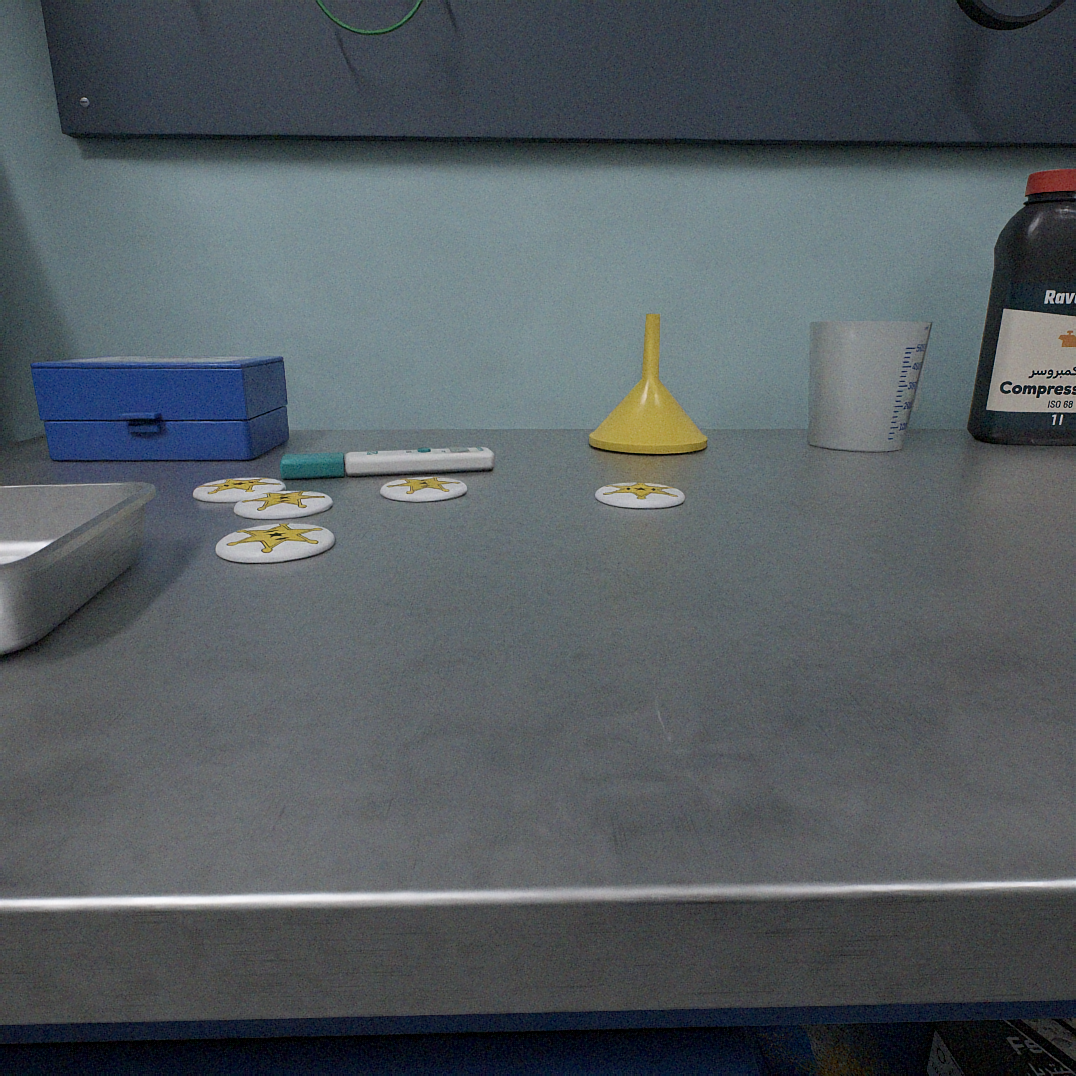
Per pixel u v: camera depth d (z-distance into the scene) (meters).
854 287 0.753
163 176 0.706
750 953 0.155
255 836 0.166
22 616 0.248
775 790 0.183
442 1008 0.157
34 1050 0.214
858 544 0.381
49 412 0.578
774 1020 0.210
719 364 0.771
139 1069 0.209
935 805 0.177
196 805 0.176
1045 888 0.153
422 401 0.773
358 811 0.174
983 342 0.692
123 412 0.576
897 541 0.387
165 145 0.698
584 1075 0.208
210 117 0.675
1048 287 0.639
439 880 0.153
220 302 0.739
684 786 0.184
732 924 0.153
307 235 0.724
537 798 0.179
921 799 0.179
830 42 0.672
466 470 0.554
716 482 0.524
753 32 0.668
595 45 0.667
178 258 0.727
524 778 0.187
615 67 0.673
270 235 0.723
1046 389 0.662
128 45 0.657
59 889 0.150
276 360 0.656
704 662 0.250
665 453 0.624
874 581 0.328
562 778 0.187
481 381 0.769
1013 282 0.649
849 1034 0.897
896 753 0.198
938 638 0.270
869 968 0.157
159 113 0.673
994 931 0.155
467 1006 0.157
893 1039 0.894
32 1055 0.213
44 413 0.578
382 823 0.170
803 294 0.753
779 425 0.791
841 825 0.170
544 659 0.252
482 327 0.753
